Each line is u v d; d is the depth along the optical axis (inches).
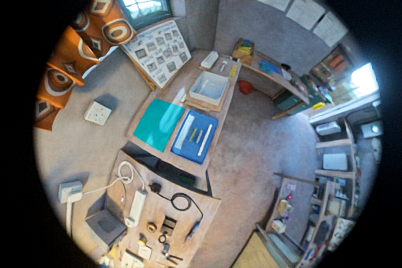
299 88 28.69
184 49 17.65
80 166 6.02
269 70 30.44
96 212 7.39
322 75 24.56
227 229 34.34
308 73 30.34
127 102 13.88
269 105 63.37
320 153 54.29
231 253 27.13
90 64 3.79
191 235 10.14
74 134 5.08
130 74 11.67
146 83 16.83
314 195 38.71
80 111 5.47
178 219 11.88
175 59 16.73
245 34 30.76
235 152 49.85
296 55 26.79
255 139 53.15
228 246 29.51
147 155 25.07
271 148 52.07
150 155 26.90
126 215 10.29
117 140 13.91
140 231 9.51
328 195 12.24
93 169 8.49
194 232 10.54
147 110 17.68
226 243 30.44
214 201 13.72
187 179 31.35
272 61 35.84
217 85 20.43
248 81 63.27
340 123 36.10
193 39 23.43
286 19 14.96
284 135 56.11
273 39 26.57
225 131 53.25
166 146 15.89
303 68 30.12
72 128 4.71
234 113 57.54
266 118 58.92
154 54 11.84
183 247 9.44
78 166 5.67
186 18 14.17
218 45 43.07
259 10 16.82
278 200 34.40
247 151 50.46
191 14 14.29
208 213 12.82
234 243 30.38
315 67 24.36
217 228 34.48
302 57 25.52
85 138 6.88
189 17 14.66
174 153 15.06
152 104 18.23
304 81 32.66
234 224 35.62
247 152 50.27
